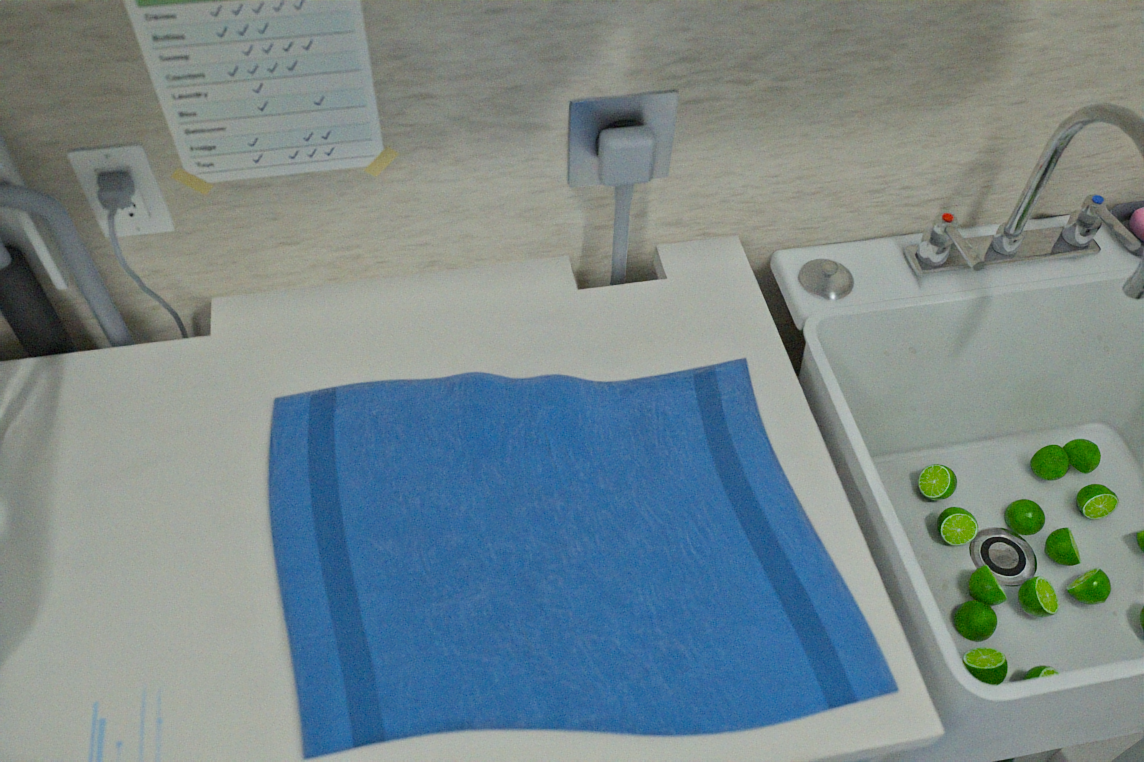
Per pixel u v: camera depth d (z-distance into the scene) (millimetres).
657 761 857
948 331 1284
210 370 1100
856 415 1385
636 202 1176
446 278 1195
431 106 1017
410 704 875
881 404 1377
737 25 1012
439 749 858
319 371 1104
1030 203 1210
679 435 1059
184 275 1130
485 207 1137
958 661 951
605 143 1051
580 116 1057
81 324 1158
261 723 867
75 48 896
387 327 1145
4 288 1026
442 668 896
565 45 991
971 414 1440
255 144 1010
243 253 1121
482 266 1208
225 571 954
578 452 1039
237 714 871
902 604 1052
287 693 884
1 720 862
